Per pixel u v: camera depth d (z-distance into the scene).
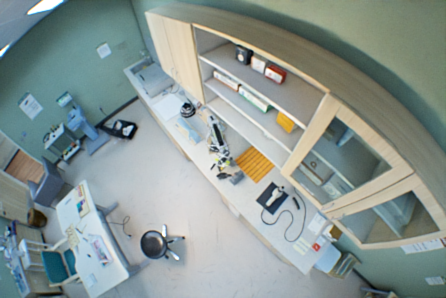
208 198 2.428
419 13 0.206
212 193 2.468
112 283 1.114
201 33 0.905
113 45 2.355
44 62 1.475
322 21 0.575
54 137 2.167
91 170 2.646
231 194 1.562
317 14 0.567
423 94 0.371
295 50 0.630
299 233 1.343
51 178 1.886
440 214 0.246
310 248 1.259
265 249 2.025
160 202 2.388
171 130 1.959
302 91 0.825
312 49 0.646
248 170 1.683
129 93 3.324
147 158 2.782
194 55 1.014
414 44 0.303
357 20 0.447
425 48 0.268
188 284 1.767
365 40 0.477
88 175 2.589
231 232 2.167
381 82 0.527
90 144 2.891
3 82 0.887
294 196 1.529
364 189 0.567
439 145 0.370
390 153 0.394
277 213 1.454
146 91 2.203
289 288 1.697
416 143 0.381
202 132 1.933
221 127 1.902
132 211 2.294
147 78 2.242
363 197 0.591
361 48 0.516
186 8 1.037
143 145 2.921
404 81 0.427
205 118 2.018
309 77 0.532
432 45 0.233
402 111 0.461
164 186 2.523
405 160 0.354
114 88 2.962
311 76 0.533
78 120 2.263
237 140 1.869
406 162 0.350
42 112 1.896
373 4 0.344
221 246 2.066
